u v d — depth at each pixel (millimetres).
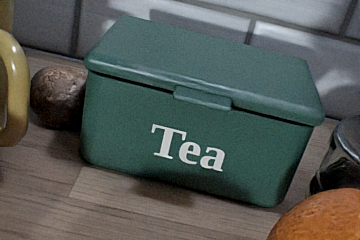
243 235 252
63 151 284
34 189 247
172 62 252
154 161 267
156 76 240
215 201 273
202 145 257
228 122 248
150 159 267
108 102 252
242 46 304
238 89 241
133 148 264
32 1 384
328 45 381
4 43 208
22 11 389
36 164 267
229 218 262
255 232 256
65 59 403
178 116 250
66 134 301
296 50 385
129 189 265
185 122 252
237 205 274
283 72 277
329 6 364
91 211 242
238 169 262
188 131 254
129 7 380
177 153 262
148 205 257
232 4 372
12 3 239
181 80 239
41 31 397
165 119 252
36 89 296
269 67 280
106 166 274
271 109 240
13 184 247
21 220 225
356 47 380
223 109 230
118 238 230
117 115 255
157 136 258
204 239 242
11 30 249
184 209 260
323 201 176
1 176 250
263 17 376
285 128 246
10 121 222
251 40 386
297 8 368
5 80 260
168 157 264
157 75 240
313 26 374
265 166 259
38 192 246
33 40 402
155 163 267
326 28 374
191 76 241
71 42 402
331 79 395
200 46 286
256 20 377
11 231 218
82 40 398
